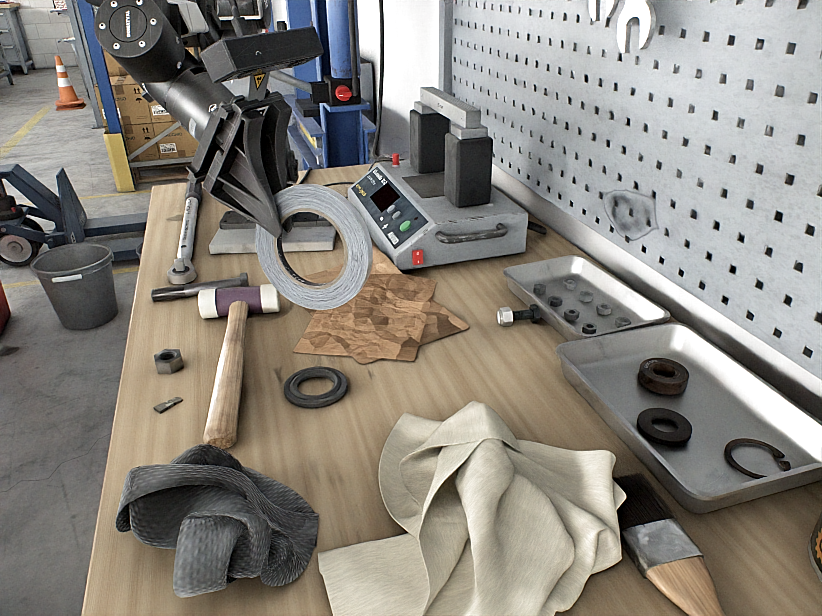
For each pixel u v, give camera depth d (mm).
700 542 514
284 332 817
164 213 1216
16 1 8728
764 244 646
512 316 810
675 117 741
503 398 687
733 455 601
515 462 582
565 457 597
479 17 1215
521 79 1091
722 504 534
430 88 1099
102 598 478
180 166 4610
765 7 600
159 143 4191
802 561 497
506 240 983
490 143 947
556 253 1021
